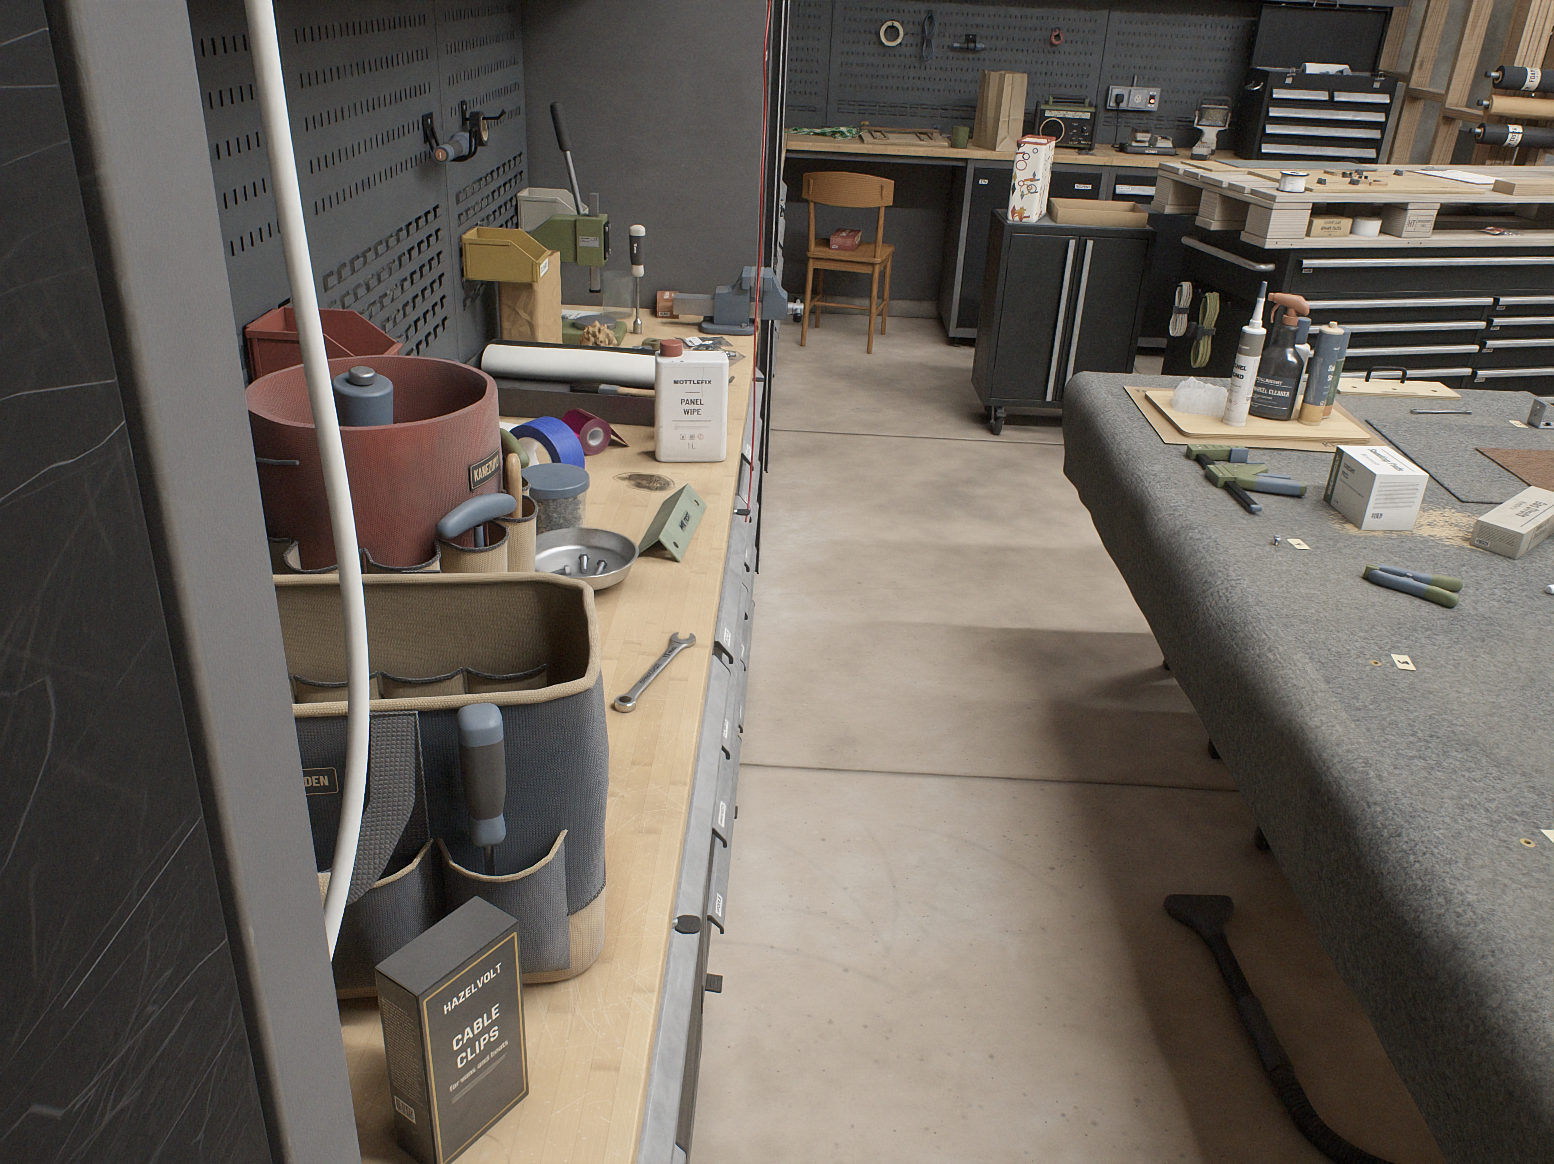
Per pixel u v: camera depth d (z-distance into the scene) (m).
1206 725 2.057
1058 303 4.832
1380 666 1.821
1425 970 1.350
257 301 1.415
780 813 2.752
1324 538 2.240
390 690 1.056
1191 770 2.974
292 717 0.237
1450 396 3.050
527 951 0.912
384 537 1.158
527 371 2.338
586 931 0.968
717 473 1.983
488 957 0.798
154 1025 0.193
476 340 2.402
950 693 3.244
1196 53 6.088
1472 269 4.177
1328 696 1.736
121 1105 0.184
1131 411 2.858
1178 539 2.255
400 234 1.892
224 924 0.216
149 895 0.189
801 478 4.567
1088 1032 2.217
